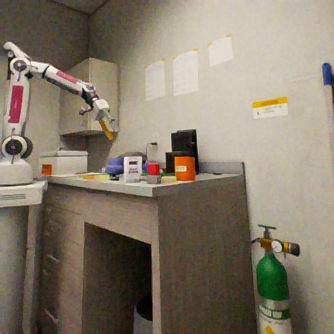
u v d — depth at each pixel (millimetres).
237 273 1069
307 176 1030
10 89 1227
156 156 1687
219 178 1076
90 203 1124
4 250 1063
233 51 1342
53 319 1190
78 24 2521
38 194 1118
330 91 972
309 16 1087
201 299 898
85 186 1121
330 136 931
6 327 1029
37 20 2244
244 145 1243
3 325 1023
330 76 989
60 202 1346
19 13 2146
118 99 2071
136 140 1858
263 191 1154
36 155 2080
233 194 1133
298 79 1090
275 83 1164
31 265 1443
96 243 1174
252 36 1271
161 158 1651
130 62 2012
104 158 2145
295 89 1096
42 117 2156
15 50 1396
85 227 1149
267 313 906
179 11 1668
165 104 1675
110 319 1169
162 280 790
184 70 1580
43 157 1807
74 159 1753
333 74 1000
